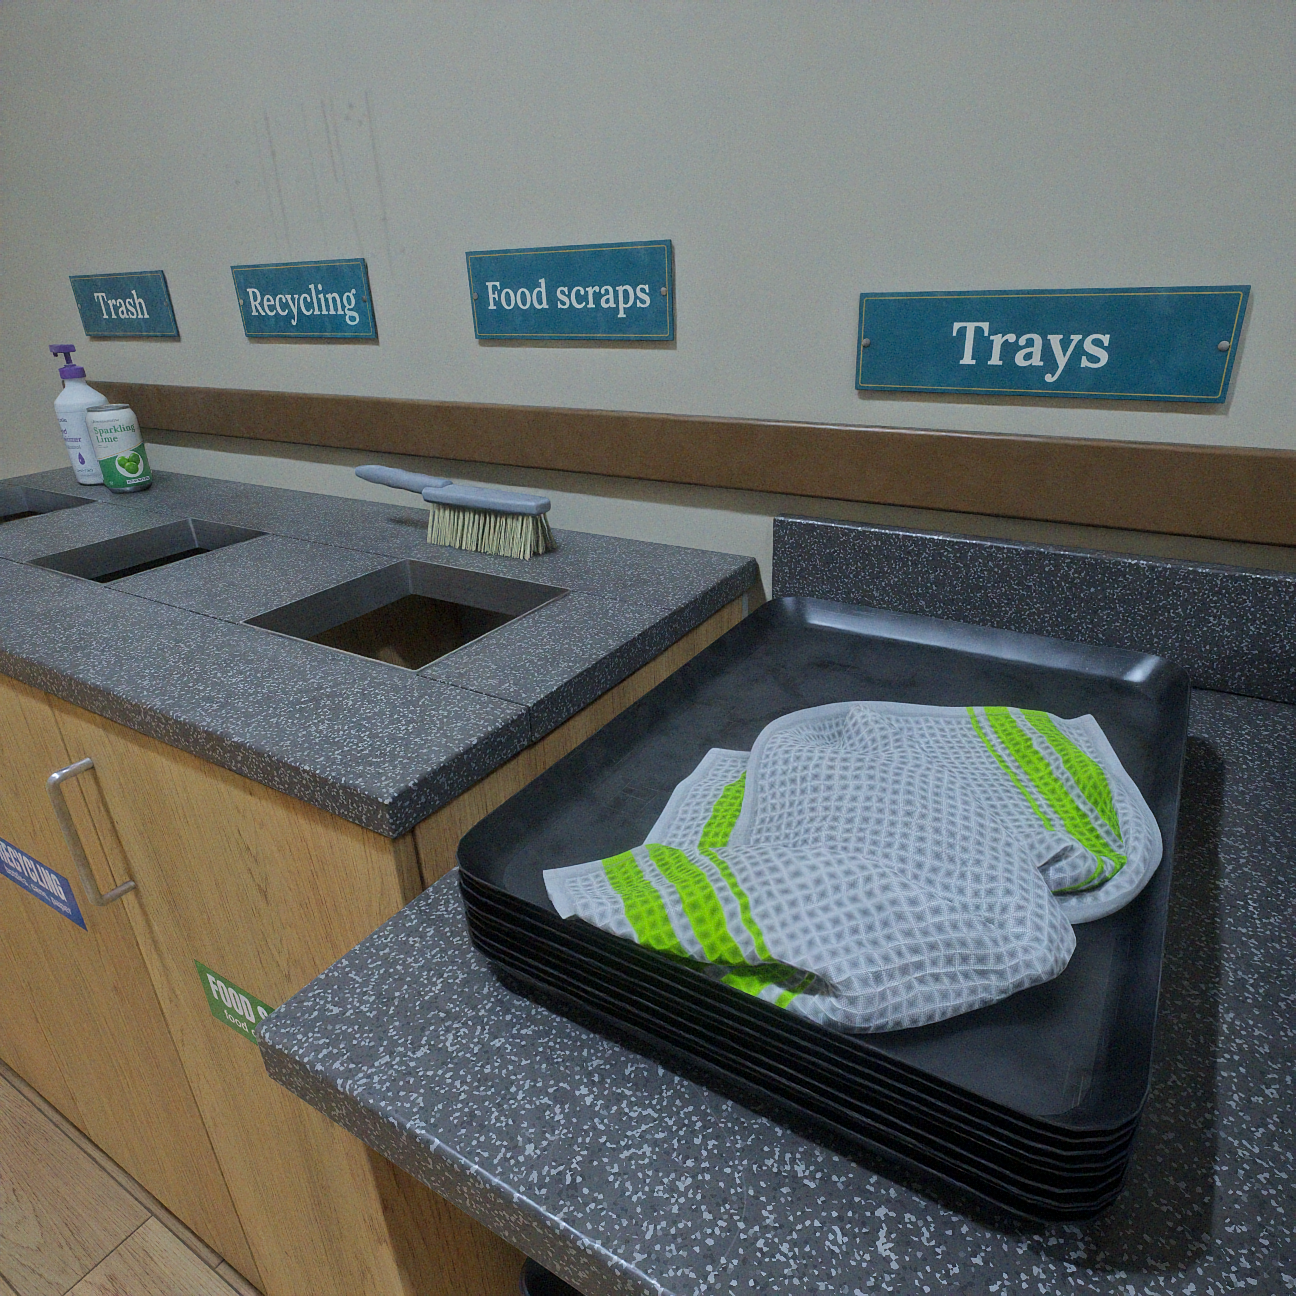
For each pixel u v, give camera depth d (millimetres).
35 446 1620
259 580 867
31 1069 1325
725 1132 350
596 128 803
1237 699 667
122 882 795
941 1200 321
